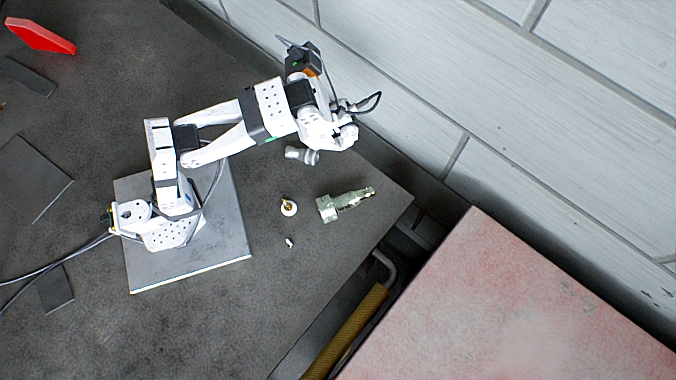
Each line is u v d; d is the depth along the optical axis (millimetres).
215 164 714
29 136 760
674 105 327
